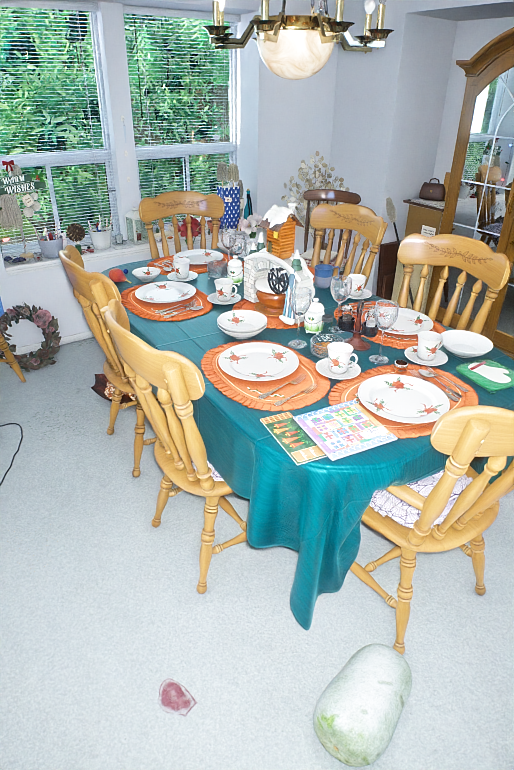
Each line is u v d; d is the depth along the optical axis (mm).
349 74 3679
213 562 1921
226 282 2212
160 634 1658
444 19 3334
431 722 1421
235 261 2333
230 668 1562
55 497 2211
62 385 3042
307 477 1297
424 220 3595
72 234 3345
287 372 1622
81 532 2039
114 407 2524
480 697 1482
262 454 1340
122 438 2593
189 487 1632
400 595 1537
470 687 1509
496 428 1074
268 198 3943
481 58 2841
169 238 3692
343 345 1666
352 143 3850
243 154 3880
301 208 3903
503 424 1064
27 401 2883
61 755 1333
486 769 1312
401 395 1531
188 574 1871
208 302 2191
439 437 1124
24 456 2453
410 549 1440
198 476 1551
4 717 1413
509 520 2119
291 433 1375
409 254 2386
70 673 1535
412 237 2358
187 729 1403
